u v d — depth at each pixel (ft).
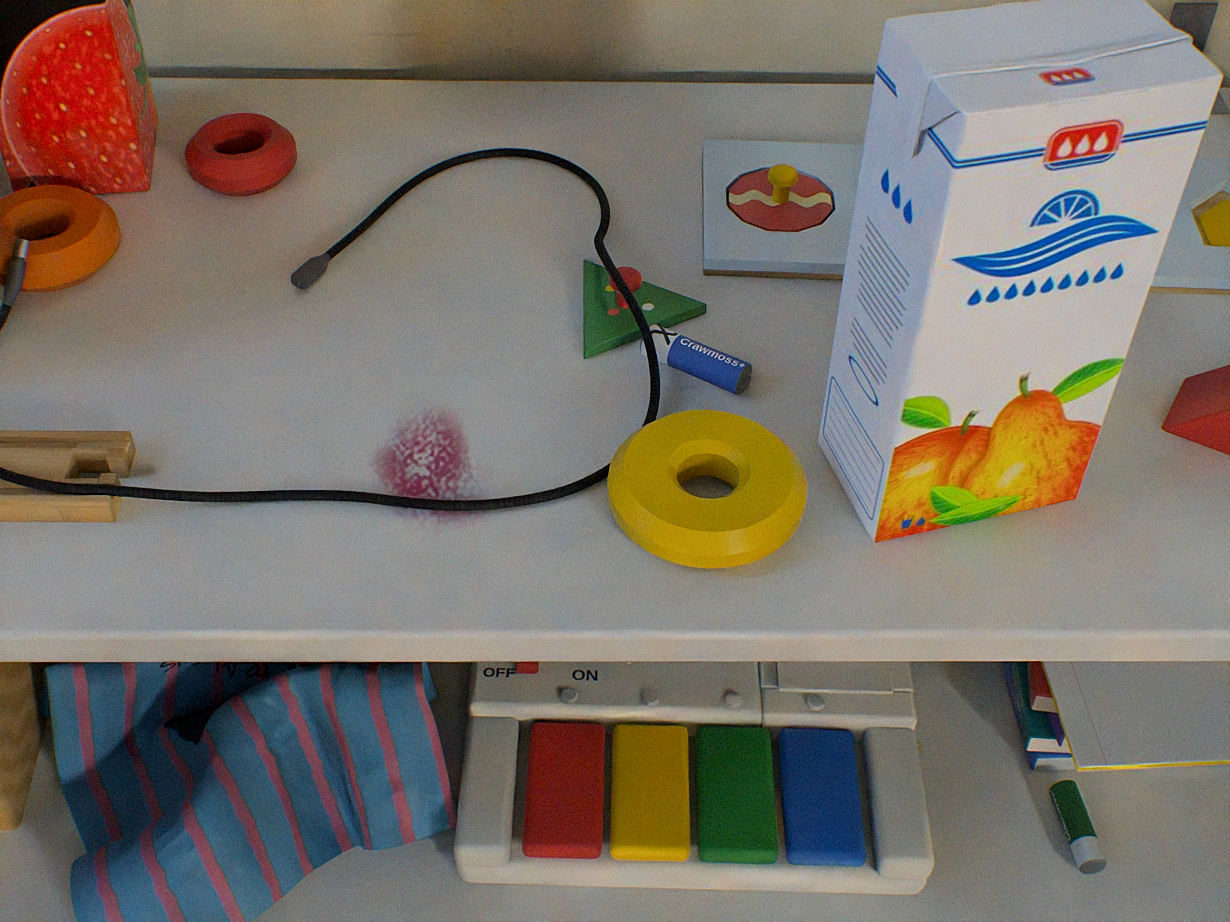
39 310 2.239
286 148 2.450
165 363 2.162
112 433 2.004
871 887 2.499
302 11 2.716
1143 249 1.699
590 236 2.394
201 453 2.037
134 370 2.151
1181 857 2.594
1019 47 1.600
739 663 2.695
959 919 2.505
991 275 1.655
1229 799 2.678
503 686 2.649
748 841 2.463
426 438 2.063
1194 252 2.342
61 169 2.396
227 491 1.988
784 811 2.514
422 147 2.559
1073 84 1.542
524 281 2.310
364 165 2.518
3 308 2.187
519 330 2.229
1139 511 1.996
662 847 2.453
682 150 2.568
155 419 2.081
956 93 1.518
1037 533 1.964
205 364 2.163
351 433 2.069
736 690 2.653
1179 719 2.558
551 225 2.412
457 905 2.504
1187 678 2.619
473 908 2.501
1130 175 1.610
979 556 1.934
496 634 1.834
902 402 1.770
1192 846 2.610
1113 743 2.521
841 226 2.371
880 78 1.655
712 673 2.678
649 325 2.214
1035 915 2.512
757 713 2.626
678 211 2.445
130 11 2.413
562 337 2.220
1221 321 2.276
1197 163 2.514
